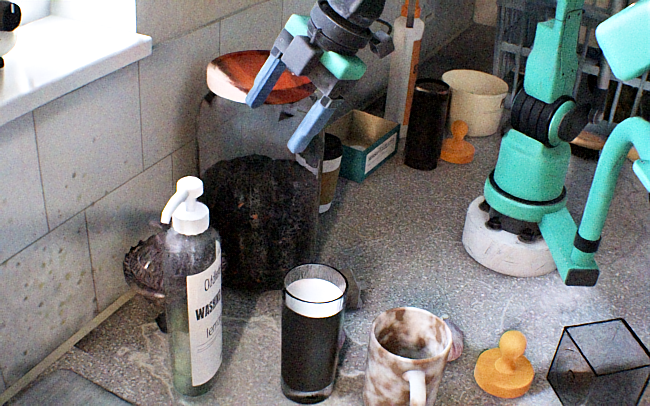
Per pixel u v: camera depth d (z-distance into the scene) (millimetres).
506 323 847
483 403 732
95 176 730
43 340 723
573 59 832
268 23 953
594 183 755
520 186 893
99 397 698
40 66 635
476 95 1240
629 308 882
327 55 621
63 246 714
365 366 772
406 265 938
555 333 834
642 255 990
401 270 928
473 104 1251
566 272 804
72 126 675
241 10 890
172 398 711
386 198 1081
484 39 1796
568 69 829
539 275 930
